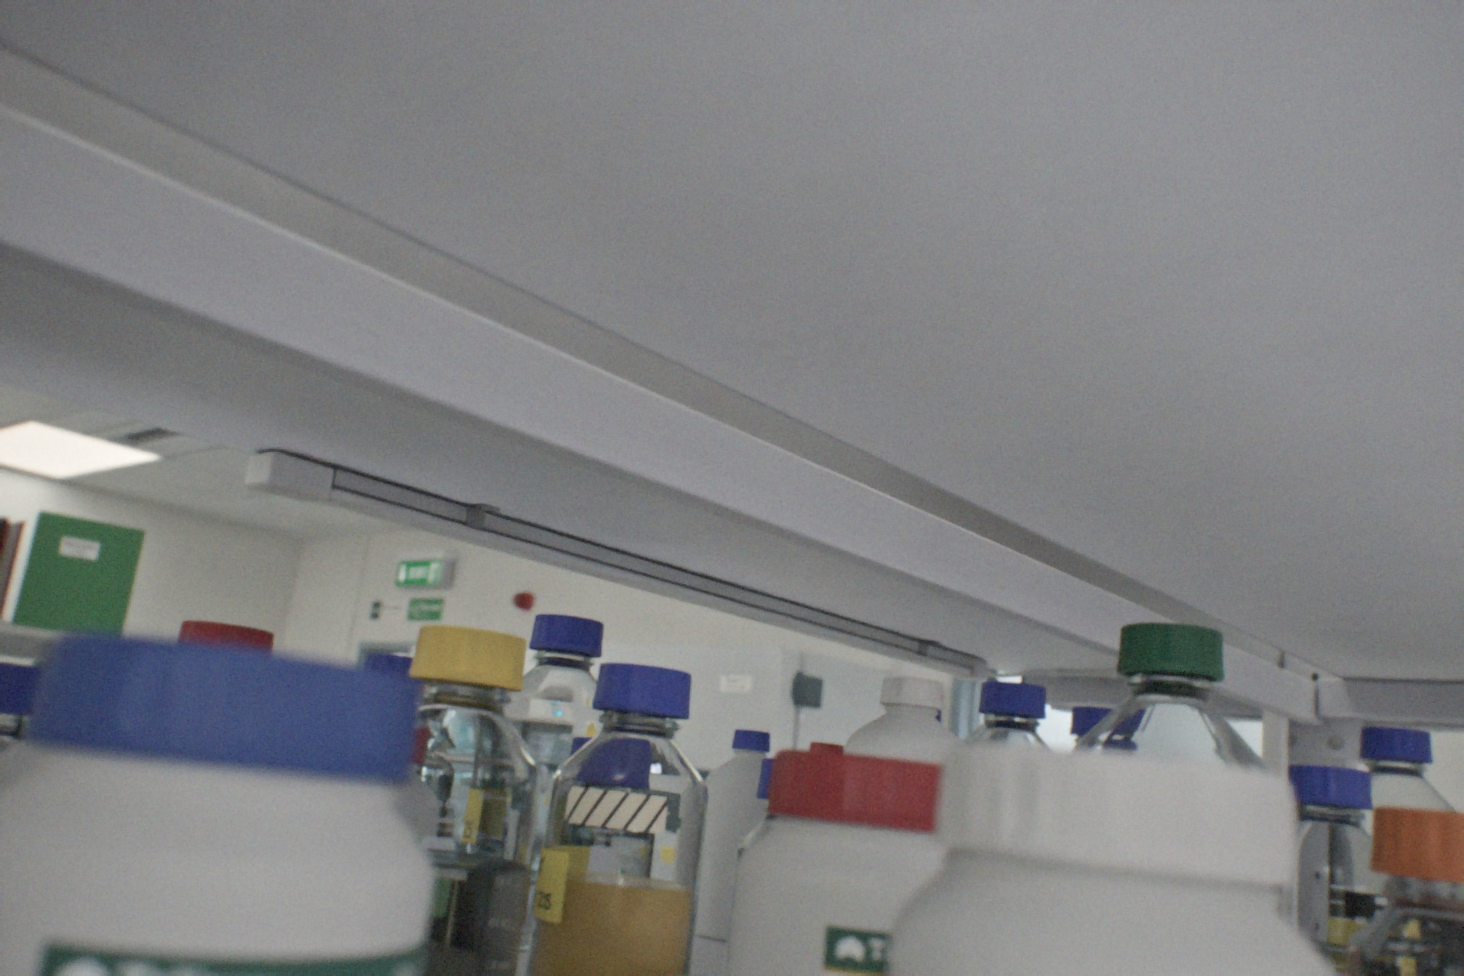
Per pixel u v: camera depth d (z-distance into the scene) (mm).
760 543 912
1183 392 507
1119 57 293
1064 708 1523
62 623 3280
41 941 209
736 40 303
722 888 1024
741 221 400
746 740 1070
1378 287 395
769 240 411
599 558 985
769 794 437
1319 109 304
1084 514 721
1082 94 309
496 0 299
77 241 381
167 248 402
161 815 221
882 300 449
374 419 691
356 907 231
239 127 376
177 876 213
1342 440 543
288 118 367
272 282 429
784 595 1137
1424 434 524
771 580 1065
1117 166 341
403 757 259
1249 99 304
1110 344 466
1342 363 459
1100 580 1009
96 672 231
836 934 384
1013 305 441
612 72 323
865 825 398
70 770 229
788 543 901
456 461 767
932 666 1362
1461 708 1180
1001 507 727
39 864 213
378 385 466
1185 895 241
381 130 368
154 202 400
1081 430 570
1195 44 285
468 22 309
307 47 328
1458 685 1186
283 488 788
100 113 432
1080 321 448
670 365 642
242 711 230
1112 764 247
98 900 210
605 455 542
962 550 763
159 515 6751
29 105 415
